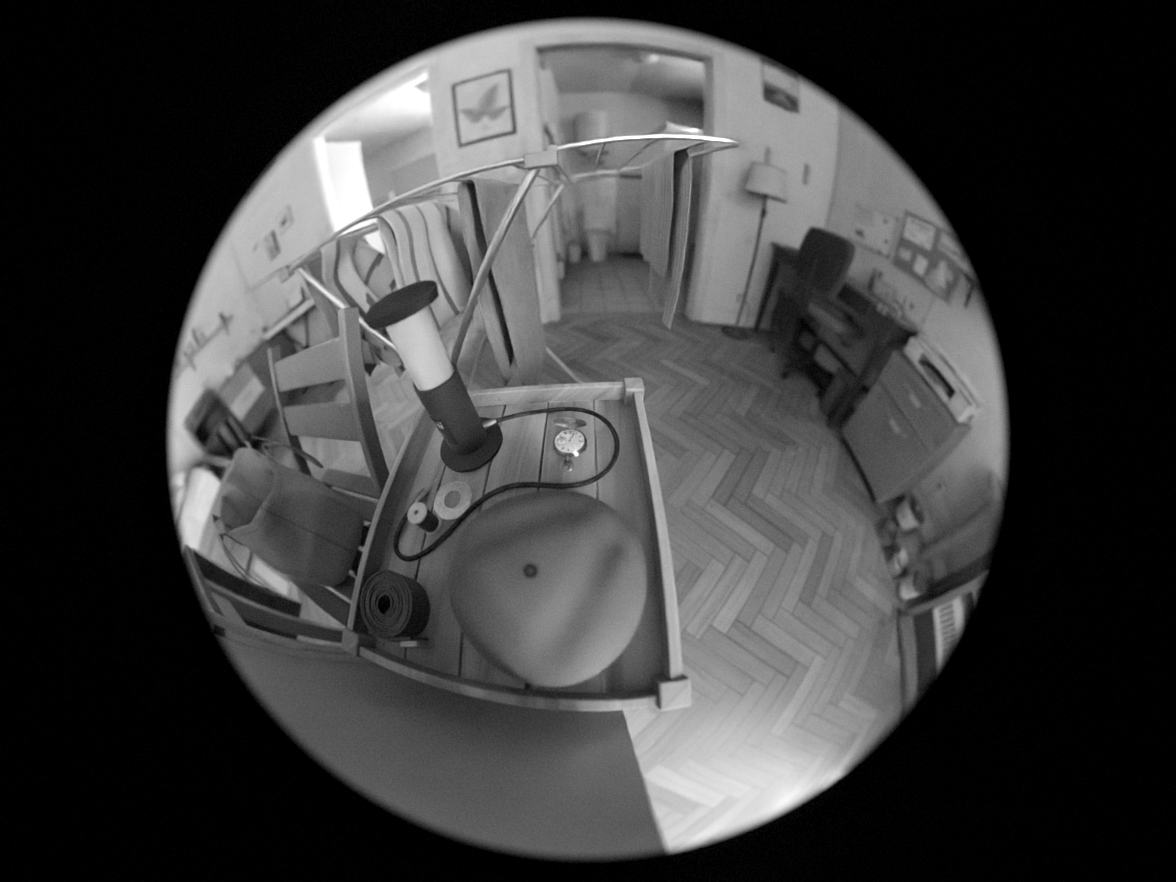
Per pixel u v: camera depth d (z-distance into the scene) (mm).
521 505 225
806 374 1400
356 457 1099
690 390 1291
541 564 179
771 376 1373
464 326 388
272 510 189
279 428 1352
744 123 600
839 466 935
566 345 1602
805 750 232
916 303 529
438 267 448
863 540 687
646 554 272
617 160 2240
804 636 531
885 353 865
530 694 164
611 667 197
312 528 257
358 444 1159
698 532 831
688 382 1332
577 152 2020
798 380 1354
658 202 374
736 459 1010
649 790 279
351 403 313
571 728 179
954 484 404
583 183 2525
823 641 495
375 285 457
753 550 764
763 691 449
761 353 1538
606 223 2887
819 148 526
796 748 254
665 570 233
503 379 546
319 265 317
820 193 810
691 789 257
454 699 214
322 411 337
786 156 692
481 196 277
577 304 2027
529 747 128
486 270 318
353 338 286
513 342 498
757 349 1570
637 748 395
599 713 226
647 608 234
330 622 559
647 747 394
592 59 643
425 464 361
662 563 237
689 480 964
